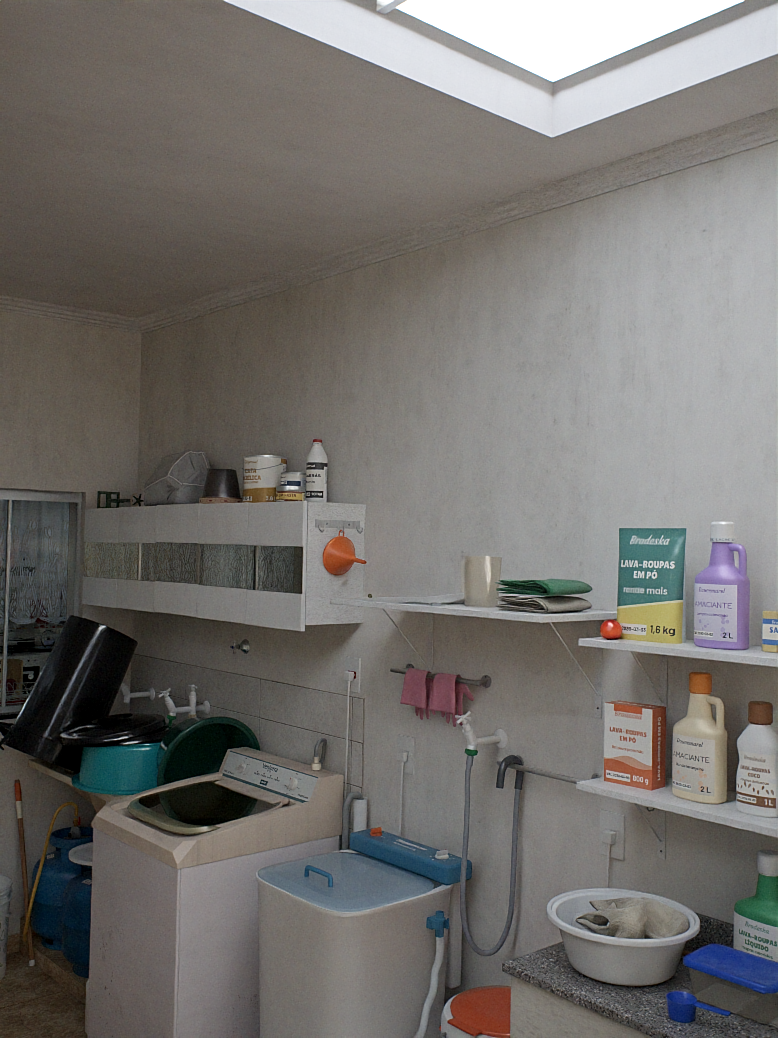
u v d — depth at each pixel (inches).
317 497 150.89
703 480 106.54
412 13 94.79
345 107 101.46
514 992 97.99
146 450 198.99
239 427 174.12
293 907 119.69
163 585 169.47
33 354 188.19
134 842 137.50
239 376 174.71
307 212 133.67
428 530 137.79
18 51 91.19
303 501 140.82
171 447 191.59
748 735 94.04
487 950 121.85
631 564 105.96
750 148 103.64
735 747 102.71
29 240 148.68
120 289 176.47
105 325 196.87
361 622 147.11
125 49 90.42
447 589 134.63
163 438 194.04
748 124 102.24
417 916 120.00
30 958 178.28
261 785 152.18
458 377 134.51
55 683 176.40
